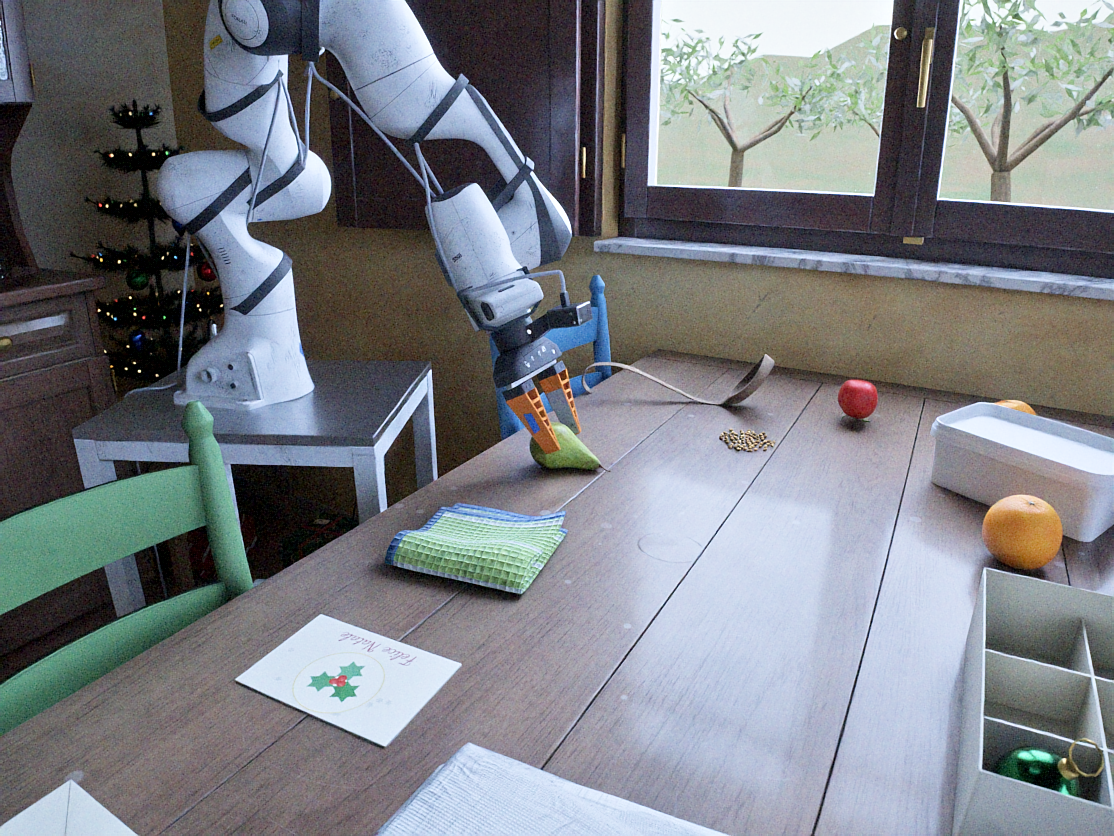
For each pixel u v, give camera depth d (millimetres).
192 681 553
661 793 461
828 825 433
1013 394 1259
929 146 1241
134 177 2085
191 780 461
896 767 476
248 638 607
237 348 1111
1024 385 1245
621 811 432
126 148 2046
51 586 581
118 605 1122
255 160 1042
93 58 1909
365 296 1964
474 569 685
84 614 1732
